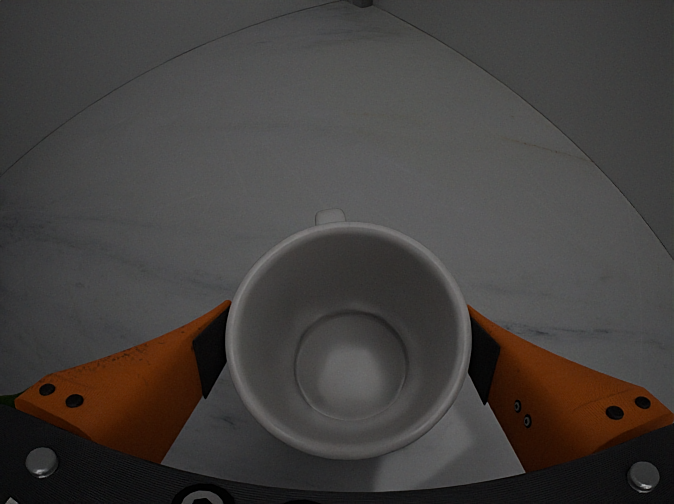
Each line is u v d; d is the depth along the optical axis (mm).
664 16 128
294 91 362
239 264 258
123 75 409
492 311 229
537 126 324
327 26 448
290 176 298
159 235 275
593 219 262
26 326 233
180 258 263
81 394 51
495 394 85
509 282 239
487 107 339
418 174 292
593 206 269
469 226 264
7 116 307
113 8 313
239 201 288
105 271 260
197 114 355
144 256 266
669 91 167
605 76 228
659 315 209
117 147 343
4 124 311
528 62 309
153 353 76
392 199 280
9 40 229
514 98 349
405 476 178
